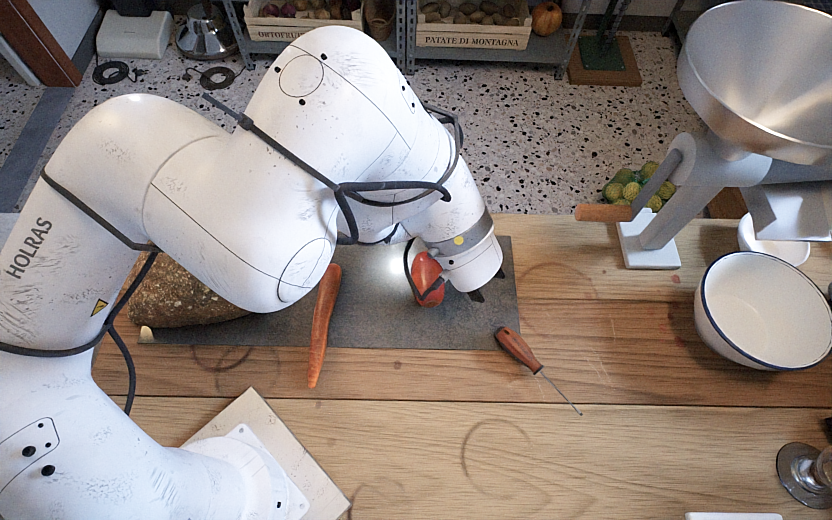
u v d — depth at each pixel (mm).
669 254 678
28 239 265
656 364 611
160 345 603
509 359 608
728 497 537
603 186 1822
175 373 586
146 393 573
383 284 652
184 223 231
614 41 2245
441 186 332
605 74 2145
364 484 532
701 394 593
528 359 584
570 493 534
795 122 467
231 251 224
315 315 605
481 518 519
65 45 1980
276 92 221
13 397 282
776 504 535
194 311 574
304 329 617
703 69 474
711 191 554
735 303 652
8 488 260
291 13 2074
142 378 582
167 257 560
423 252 637
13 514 259
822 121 452
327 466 540
